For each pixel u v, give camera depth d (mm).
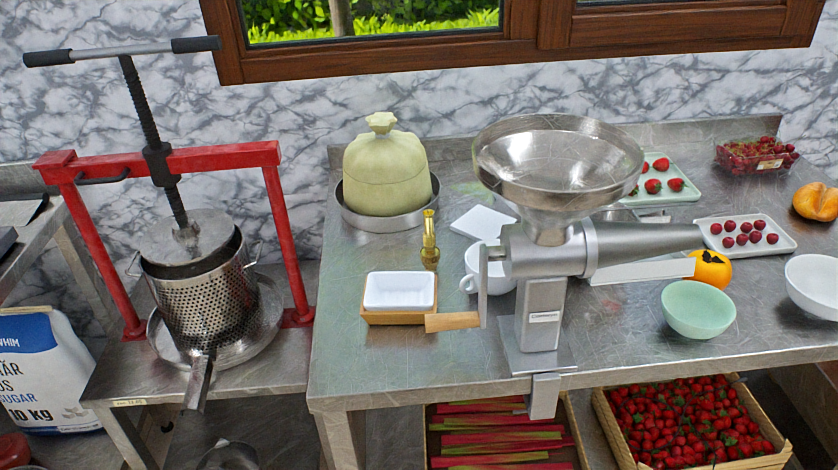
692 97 1340
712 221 1093
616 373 824
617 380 834
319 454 1402
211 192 1393
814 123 1409
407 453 1490
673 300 893
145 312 1375
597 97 1322
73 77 1194
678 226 748
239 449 1267
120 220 1420
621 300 936
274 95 1258
